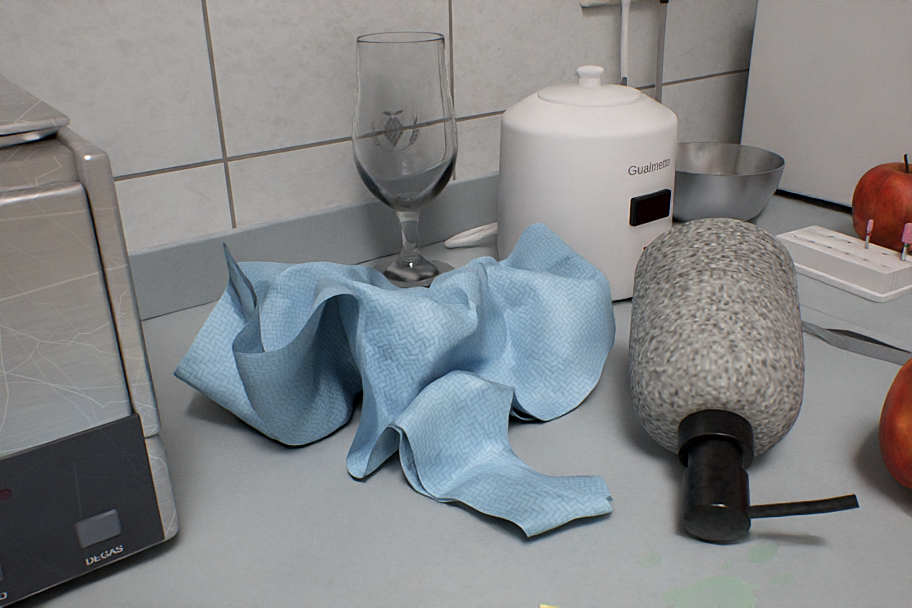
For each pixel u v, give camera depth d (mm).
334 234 662
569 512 370
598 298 489
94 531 337
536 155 561
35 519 323
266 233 627
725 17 867
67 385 314
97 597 347
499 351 492
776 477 413
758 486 406
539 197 570
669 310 405
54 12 507
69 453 322
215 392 436
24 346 301
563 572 355
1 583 323
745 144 837
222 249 610
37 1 499
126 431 333
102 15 523
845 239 652
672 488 406
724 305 393
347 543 374
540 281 486
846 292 614
